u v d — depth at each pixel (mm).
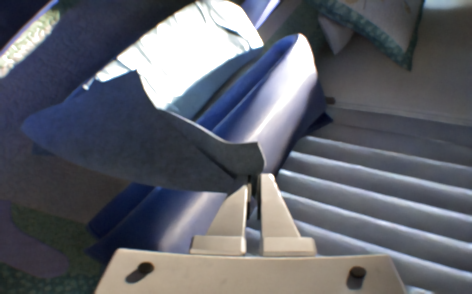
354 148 776
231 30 498
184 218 457
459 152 620
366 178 702
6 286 373
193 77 489
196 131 217
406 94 860
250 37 531
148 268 92
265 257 109
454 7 989
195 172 208
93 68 429
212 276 91
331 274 90
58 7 347
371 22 783
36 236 418
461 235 511
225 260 99
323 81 1058
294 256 108
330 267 93
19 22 242
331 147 807
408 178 659
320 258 98
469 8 947
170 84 456
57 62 379
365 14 768
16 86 343
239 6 532
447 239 530
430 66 877
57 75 386
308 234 682
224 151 190
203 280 89
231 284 87
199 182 205
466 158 603
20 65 338
